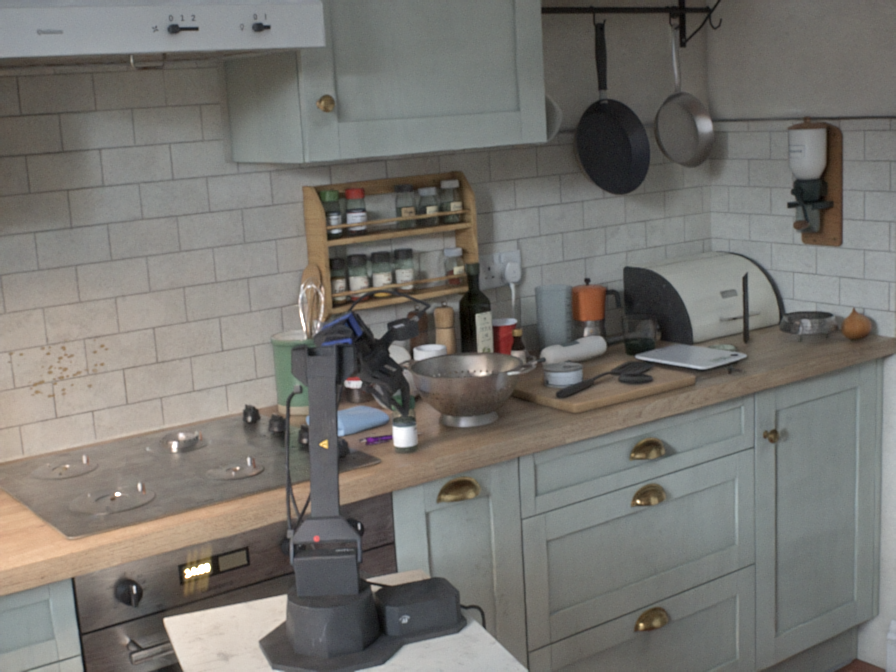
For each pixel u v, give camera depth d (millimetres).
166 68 2493
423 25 2472
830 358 2907
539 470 2469
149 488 2148
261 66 2441
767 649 2969
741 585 2878
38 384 2419
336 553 1756
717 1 3223
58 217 2402
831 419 3016
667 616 2716
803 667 3174
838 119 3086
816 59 3122
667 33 3315
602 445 2553
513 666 1682
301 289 2742
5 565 1823
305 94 2327
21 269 2371
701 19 3385
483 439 2360
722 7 3344
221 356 2647
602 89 3069
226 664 1737
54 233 2401
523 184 3076
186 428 2546
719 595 2836
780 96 3234
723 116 3405
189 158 2548
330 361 1820
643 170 3141
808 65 3145
